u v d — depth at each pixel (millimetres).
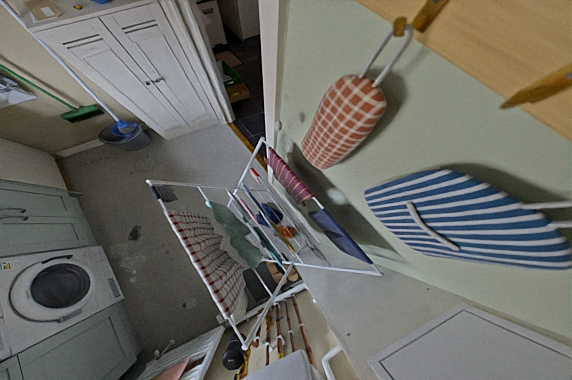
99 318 1263
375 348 399
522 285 286
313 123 375
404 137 294
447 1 156
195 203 1829
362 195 519
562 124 148
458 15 157
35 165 1625
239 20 2300
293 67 415
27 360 886
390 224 368
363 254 538
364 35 248
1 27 1008
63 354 1009
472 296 401
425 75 219
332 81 346
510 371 267
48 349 967
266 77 516
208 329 1481
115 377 1130
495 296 346
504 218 198
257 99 2270
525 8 130
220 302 496
